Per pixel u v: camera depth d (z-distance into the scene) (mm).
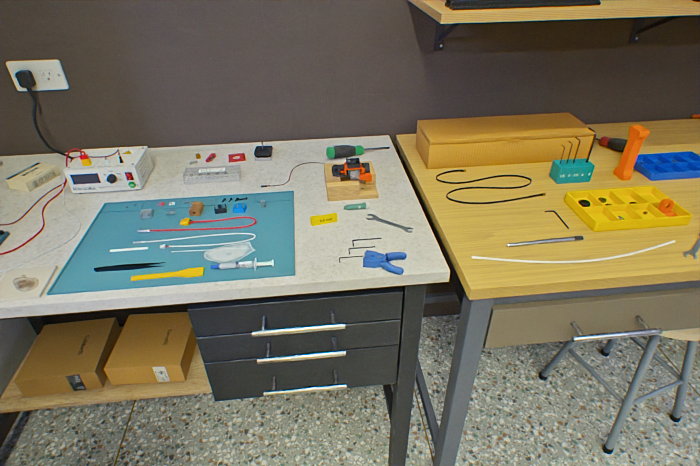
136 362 1273
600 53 1220
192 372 1333
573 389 1468
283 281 772
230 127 1225
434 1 954
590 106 1306
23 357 1456
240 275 781
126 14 1045
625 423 1369
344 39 1128
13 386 1300
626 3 907
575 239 853
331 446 1319
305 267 802
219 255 827
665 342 1623
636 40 1207
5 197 1014
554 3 877
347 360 942
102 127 1188
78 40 1065
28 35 1048
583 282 770
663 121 1338
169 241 865
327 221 913
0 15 1019
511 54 1195
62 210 967
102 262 815
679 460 1275
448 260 1043
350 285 783
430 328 1690
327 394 1462
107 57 1093
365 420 1386
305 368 942
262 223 912
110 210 959
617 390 1463
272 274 779
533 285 761
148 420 1394
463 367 888
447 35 1150
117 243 862
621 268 790
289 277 780
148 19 1056
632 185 1028
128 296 745
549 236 870
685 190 1008
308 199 993
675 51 1240
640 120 1350
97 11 1035
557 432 1347
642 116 1343
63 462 1289
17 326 1438
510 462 1275
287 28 1100
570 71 1240
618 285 784
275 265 802
